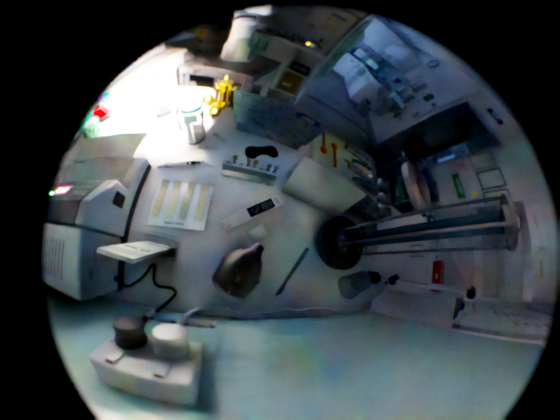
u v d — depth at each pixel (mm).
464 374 81
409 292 1125
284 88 1085
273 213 346
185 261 252
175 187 228
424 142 1659
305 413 85
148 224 204
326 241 376
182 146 225
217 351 161
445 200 1088
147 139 148
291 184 329
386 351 202
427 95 805
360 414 79
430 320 367
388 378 129
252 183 320
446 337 210
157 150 191
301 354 197
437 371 113
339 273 439
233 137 287
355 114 2039
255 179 318
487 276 650
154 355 76
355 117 2017
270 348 204
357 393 110
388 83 1369
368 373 146
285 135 309
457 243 983
